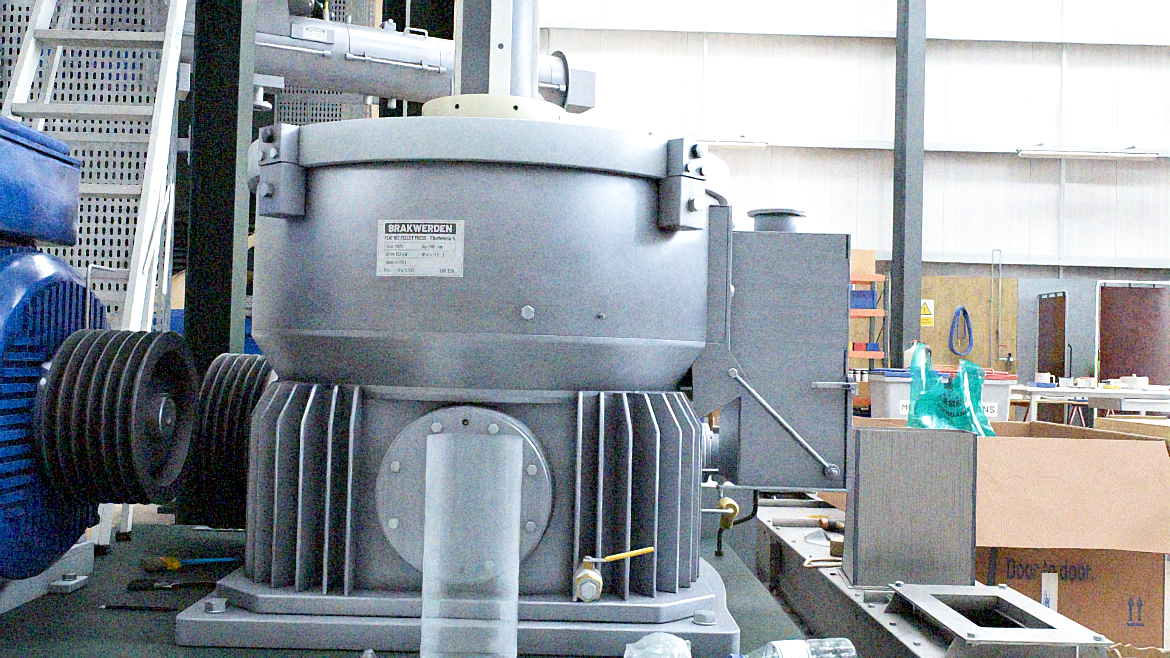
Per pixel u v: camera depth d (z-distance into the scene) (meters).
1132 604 3.220
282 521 1.969
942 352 12.024
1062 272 12.160
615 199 1.956
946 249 12.276
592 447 1.988
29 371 1.845
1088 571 3.226
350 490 1.912
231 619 1.865
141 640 1.895
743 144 11.904
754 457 2.232
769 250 2.244
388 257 1.897
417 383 1.936
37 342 1.872
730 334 2.239
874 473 2.697
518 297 1.886
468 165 1.883
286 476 1.976
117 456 1.874
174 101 3.425
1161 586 3.223
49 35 3.183
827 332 2.241
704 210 2.158
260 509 2.002
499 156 1.866
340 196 1.941
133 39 3.185
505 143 1.868
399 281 1.891
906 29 12.048
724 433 2.433
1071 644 1.998
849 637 2.762
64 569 2.305
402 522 1.903
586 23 12.111
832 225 12.273
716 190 2.162
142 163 3.453
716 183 2.162
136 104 3.458
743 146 11.917
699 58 12.313
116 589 2.285
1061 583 3.224
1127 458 3.200
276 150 1.951
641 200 1.991
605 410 1.997
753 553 3.186
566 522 1.977
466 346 1.882
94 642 1.874
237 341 3.512
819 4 12.342
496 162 1.886
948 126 12.316
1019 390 8.648
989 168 12.307
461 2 2.363
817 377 2.238
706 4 12.210
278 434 1.962
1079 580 3.225
